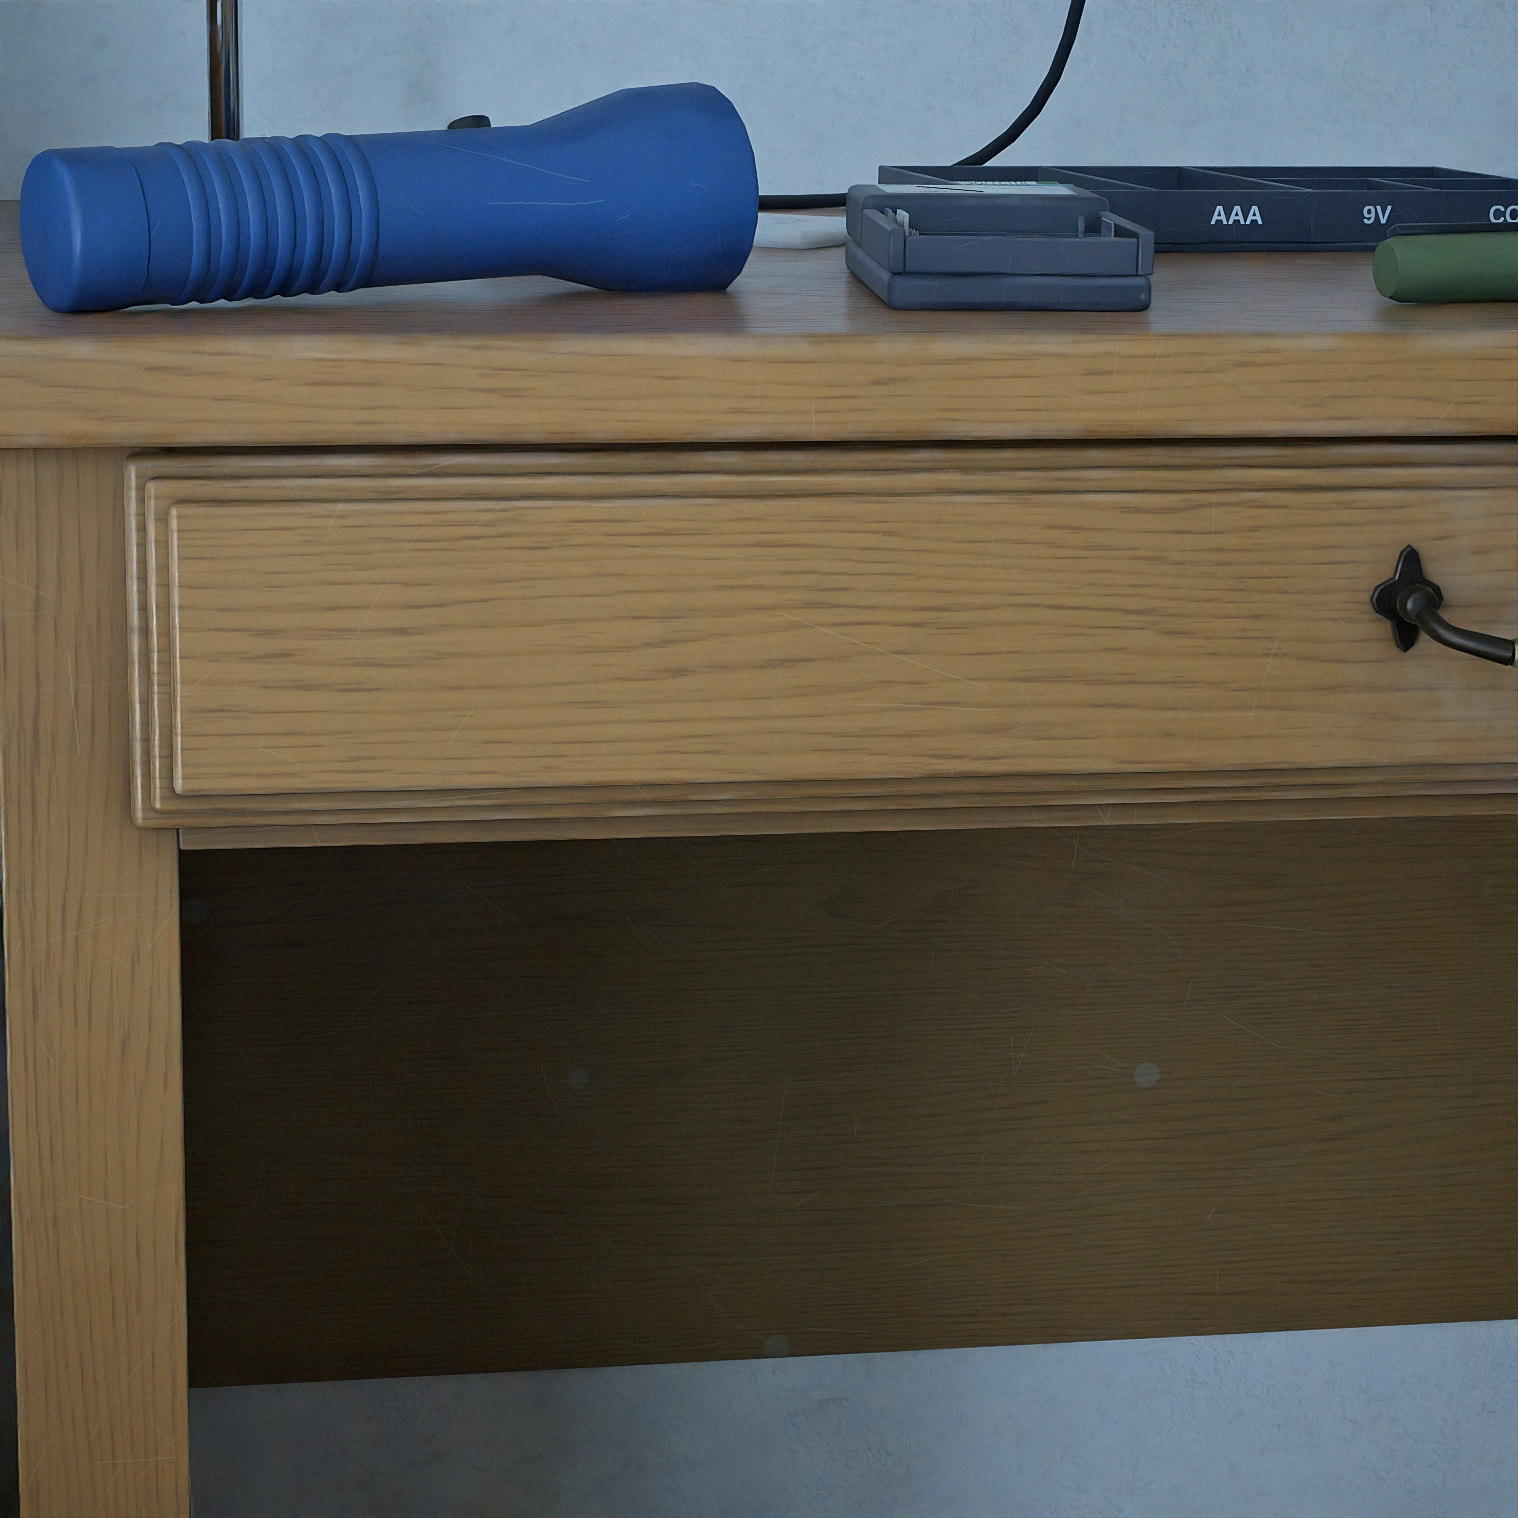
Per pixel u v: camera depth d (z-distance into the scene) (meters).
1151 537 0.985
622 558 0.961
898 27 1.441
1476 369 0.988
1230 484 0.990
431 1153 1.476
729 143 1.047
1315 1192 1.547
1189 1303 1.548
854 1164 1.509
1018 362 0.966
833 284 1.092
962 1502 1.577
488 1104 1.476
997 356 0.965
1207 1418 1.589
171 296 0.987
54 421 0.926
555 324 0.968
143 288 0.978
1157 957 1.513
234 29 1.280
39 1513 1.008
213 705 0.950
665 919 1.473
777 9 1.432
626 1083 1.484
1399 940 1.530
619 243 1.039
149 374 0.928
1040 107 1.373
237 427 0.934
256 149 0.993
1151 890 1.506
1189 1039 1.523
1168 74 1.464
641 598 0.964
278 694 0.953
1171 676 0.994
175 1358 1.005
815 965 1.488
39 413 0.925
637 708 0.970
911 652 0.980
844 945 1.488
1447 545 1.000
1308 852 1.515
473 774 0.966
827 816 1.006
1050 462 0.985
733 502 0.963
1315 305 1.051
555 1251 1.494
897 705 0.982
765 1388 1.550
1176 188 1.353
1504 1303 1.573
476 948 1.462
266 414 0.935
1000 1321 1.534
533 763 0.968
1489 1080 1.550
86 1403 1.004
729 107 1.053
